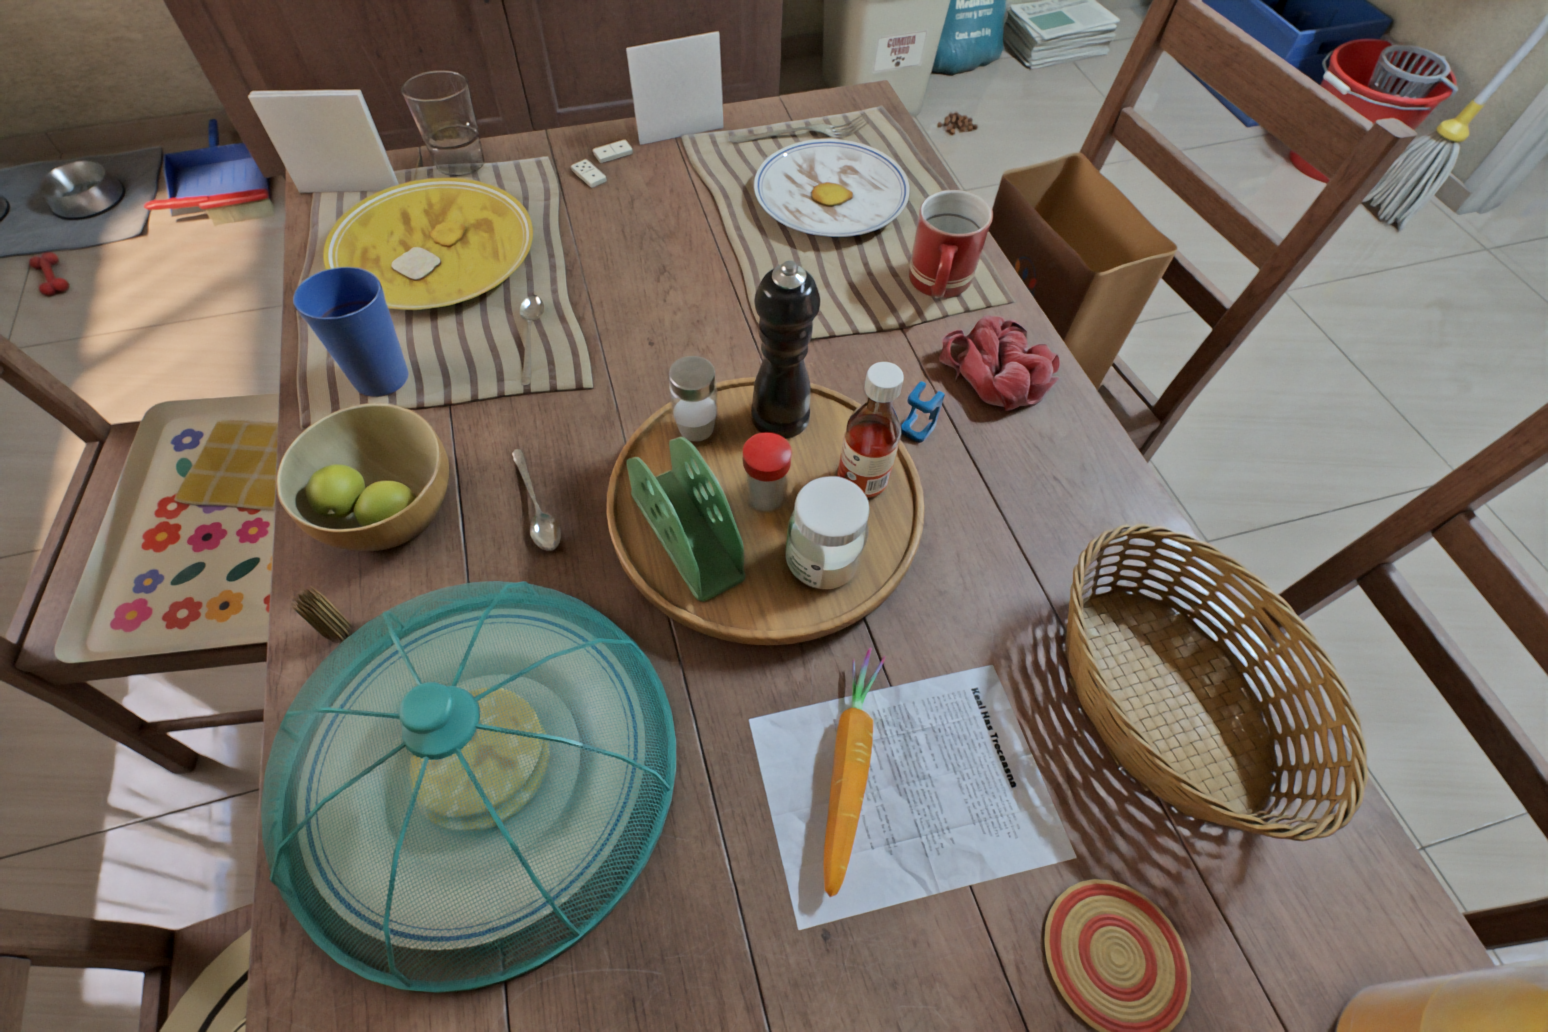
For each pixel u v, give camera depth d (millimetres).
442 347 896
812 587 704
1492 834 1353
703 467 656
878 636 713
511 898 578
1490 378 1904
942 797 639
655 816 629
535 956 577
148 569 1077
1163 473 1745
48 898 1277
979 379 852
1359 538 897
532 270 965
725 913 593
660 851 615
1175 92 2549
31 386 1100
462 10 1898
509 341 903
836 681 690
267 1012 559
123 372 1867
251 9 1786
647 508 721
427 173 1063
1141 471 816
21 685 1044
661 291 953
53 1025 1187
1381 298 2047
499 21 1932
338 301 819
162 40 2156
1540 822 773
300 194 1040
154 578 1070
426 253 967
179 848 1317
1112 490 803
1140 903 597
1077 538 772
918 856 615
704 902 597
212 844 1320
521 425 840
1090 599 732
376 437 791
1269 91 986
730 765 650
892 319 927
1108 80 2585
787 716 672
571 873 540
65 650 1002
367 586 735
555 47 2016
